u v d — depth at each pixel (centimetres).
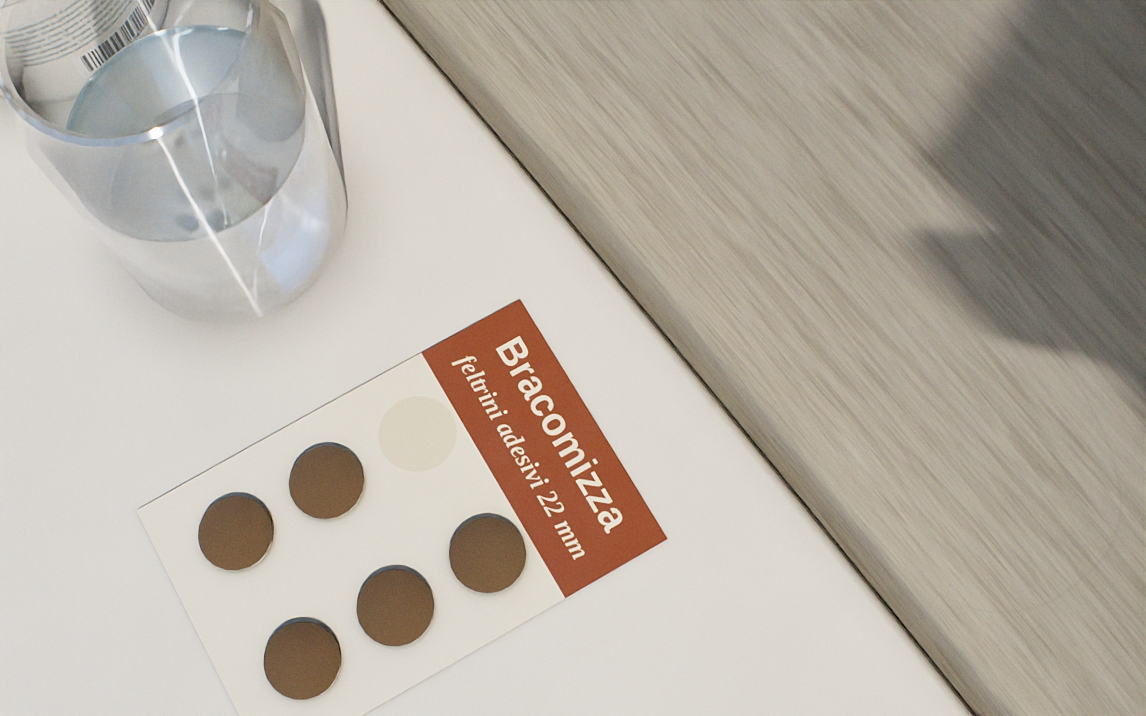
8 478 34.2
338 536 33.6
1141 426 18.8
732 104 24.0
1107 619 23.8
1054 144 16.3
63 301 35.5
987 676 31.9
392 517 33.8
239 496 33.7
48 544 33.7
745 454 34.2
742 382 34.2
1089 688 26.6
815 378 29.4
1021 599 26.9
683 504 33.9
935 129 18.6
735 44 22.3
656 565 33.5
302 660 32.5
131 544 33.7
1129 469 19.8
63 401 34.8
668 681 32.7
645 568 33.4
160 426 34.5
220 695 32.7
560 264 35.7
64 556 33.6
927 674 32.7
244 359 35.0
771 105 22.6
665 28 24.3
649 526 33.6
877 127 20.0
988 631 29.9
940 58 17.3
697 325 34.4
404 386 34.7
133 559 33.6
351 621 33.1
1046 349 19.8
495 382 34.7
